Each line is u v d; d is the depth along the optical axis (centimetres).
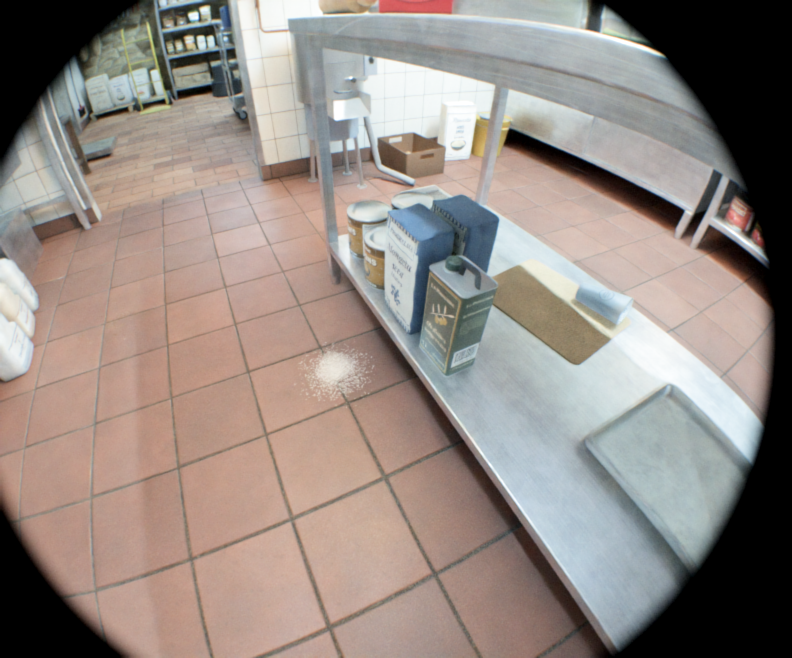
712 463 65.9
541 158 253.5
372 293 110.5
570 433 75.1
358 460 92.9
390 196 205.1
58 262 167.2
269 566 75.0
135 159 278.9
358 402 105.6
